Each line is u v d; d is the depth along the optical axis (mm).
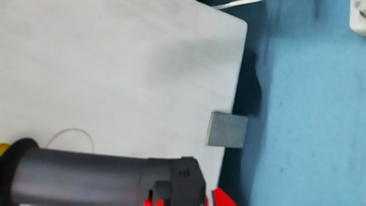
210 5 826
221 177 561
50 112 310
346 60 442
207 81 441
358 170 368
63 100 320
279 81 535
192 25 438
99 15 358
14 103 291
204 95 434
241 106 590
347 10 471
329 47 475
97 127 338
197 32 442
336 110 425
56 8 329
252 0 475
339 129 411
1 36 292
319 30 503
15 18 302
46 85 312
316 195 400
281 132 490
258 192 480
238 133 456
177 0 428
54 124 311
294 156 453
